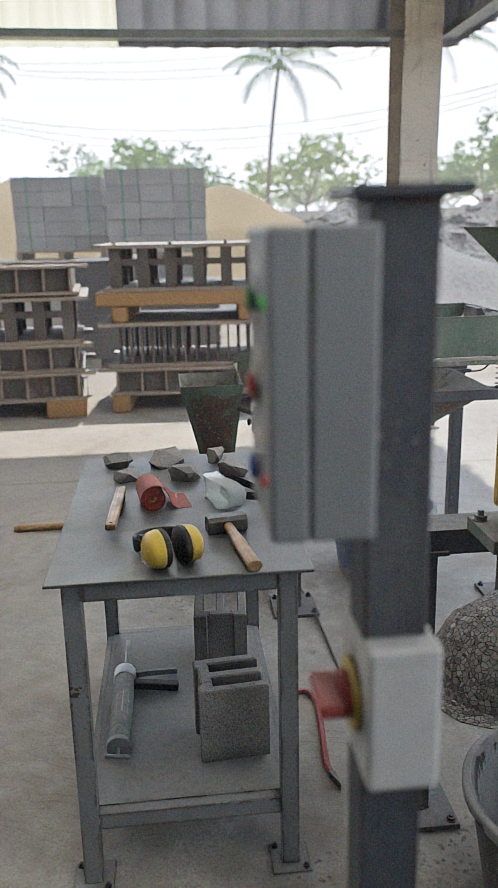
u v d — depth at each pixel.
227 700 1.869
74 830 1.954
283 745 1.749
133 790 1.816
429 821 1.938
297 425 0.633
